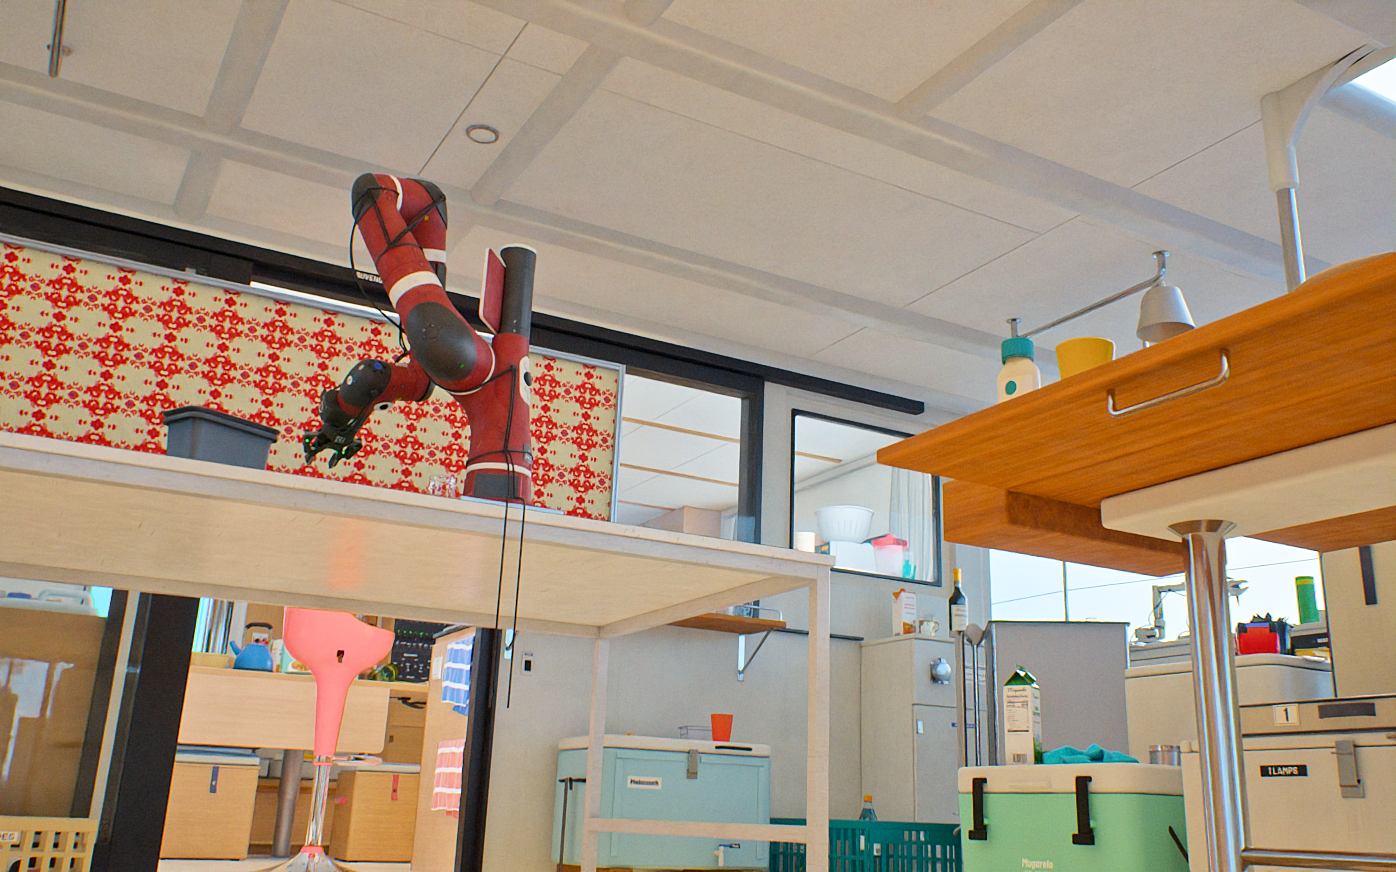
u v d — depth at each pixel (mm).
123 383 3460
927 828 4212
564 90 3281
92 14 3067
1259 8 2894
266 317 3696
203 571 3215
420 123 3502
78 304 3456
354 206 2674
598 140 3558
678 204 3913
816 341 4984
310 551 2915
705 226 4051
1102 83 3204
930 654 4804
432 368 2542
